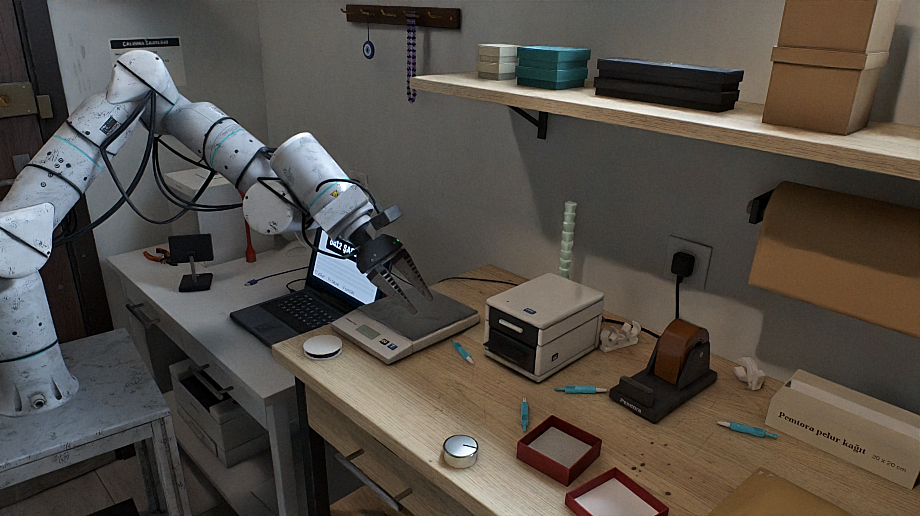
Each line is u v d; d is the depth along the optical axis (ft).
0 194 5.520
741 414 3.273
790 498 2.518
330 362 3.652
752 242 3.508
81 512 6.333
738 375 3.571
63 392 4.202
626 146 3.926
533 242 4.698
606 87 3.309
